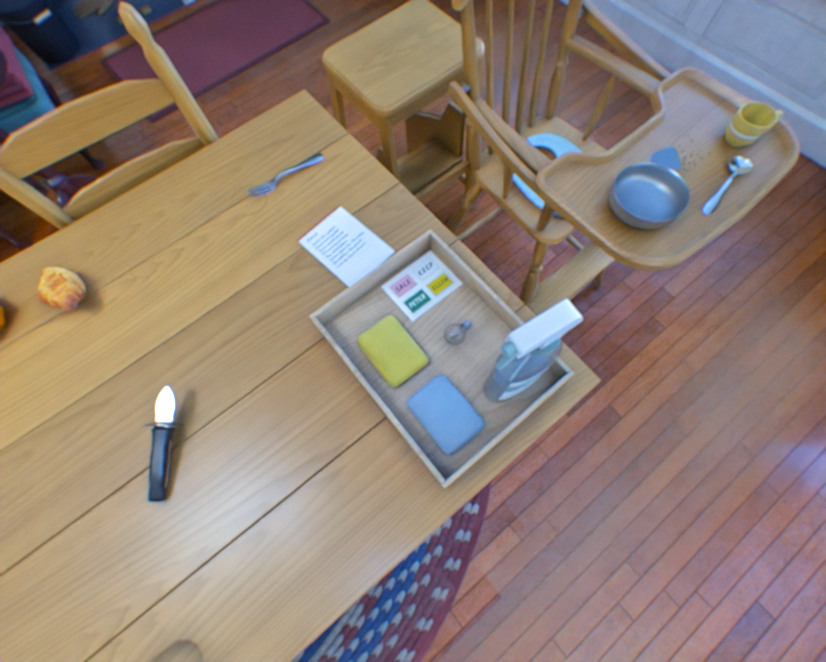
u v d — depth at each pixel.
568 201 0.727
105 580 0.557
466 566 1.194
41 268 0.737
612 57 0.867
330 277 0.707
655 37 1.825
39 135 0.675
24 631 0.541
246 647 0.523
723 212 0.706
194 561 0.560
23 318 0.703
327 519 0.572
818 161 1.644
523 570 1.190
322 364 0.652
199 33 2.074
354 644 1.138
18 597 0.555
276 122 0.841
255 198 0.774
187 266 0.727
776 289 1.467
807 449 1.276
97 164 1.775
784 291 1.463
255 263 0.723
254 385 0.645
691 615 1.137
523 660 1.115
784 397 1.334
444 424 0.587
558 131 1.046
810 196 1.598
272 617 0.533
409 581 1.186
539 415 0.611
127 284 0.719
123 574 0.558
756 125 0.745
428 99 1.095
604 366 1.393
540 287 1.162
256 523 0.574
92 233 0.760
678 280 1.495
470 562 1.202
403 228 0.736
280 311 0.688
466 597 1.172
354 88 1.033
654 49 1.857
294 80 1.942
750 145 0.754
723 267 1.506
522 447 0.595
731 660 1.100
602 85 1.851
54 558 0.569
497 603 1.164
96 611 0.545
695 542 1.198
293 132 0.829
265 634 0.527
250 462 0.603
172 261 0.732
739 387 1.350
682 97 0.802
